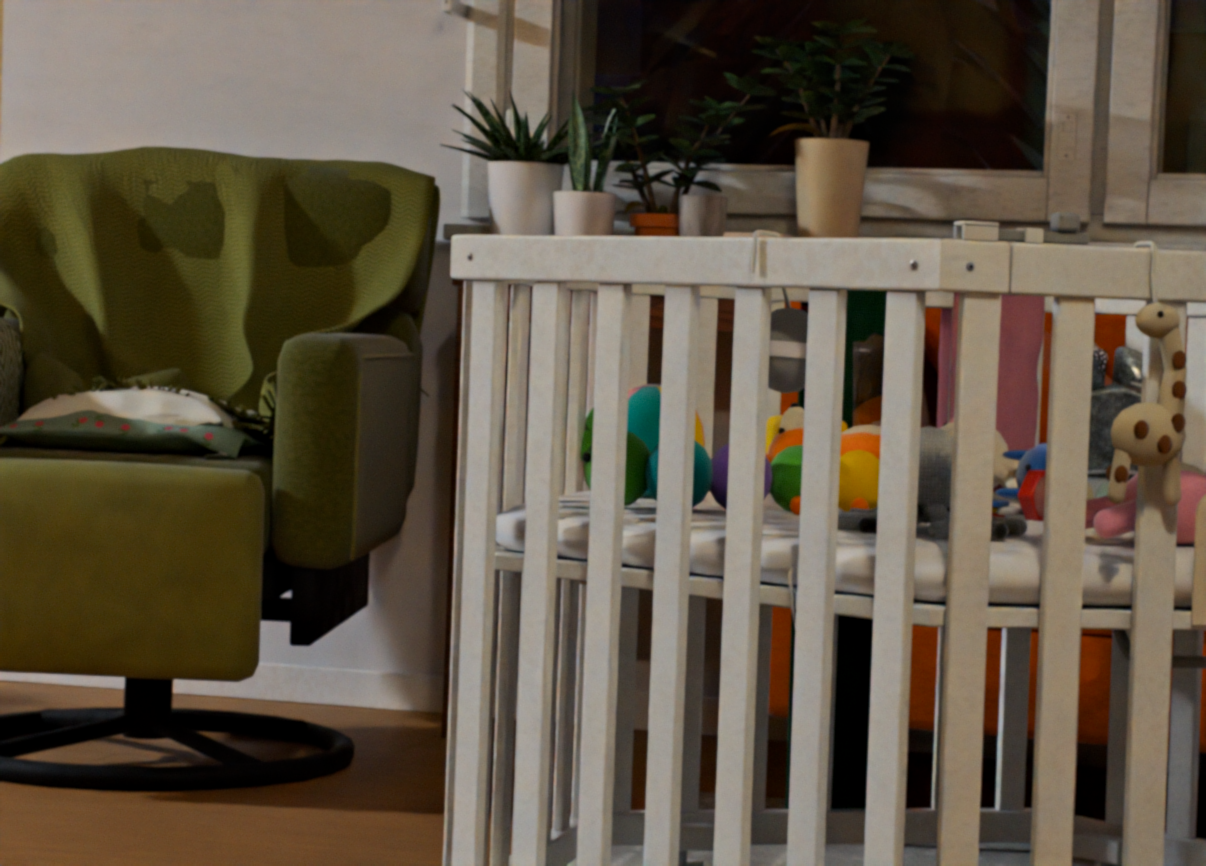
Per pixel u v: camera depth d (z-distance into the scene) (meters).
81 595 3.693
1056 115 4.362
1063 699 2.172
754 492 2.258
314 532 3.717
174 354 4.341
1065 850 2.178
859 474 2.507
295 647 4.735
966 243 2.127
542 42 4.573
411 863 3.361
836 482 2.207
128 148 4.791
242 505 3.686
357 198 4.408
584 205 4.312
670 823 2.323
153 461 3.773
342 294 4.375
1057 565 2.165
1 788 3.782
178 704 4.653
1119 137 4.339
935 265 2.125
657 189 4.529
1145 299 2.172
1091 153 4.351
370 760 4.137
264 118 4.726
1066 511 2.165
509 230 4.409
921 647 3.467
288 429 3.720
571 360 2.908
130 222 4.409
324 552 3.722
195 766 3.818
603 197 4.320
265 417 3.907
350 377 3.719
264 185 4.395
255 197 4.380
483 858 2.495
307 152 4.707
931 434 2.330
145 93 4.780
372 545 3.950
